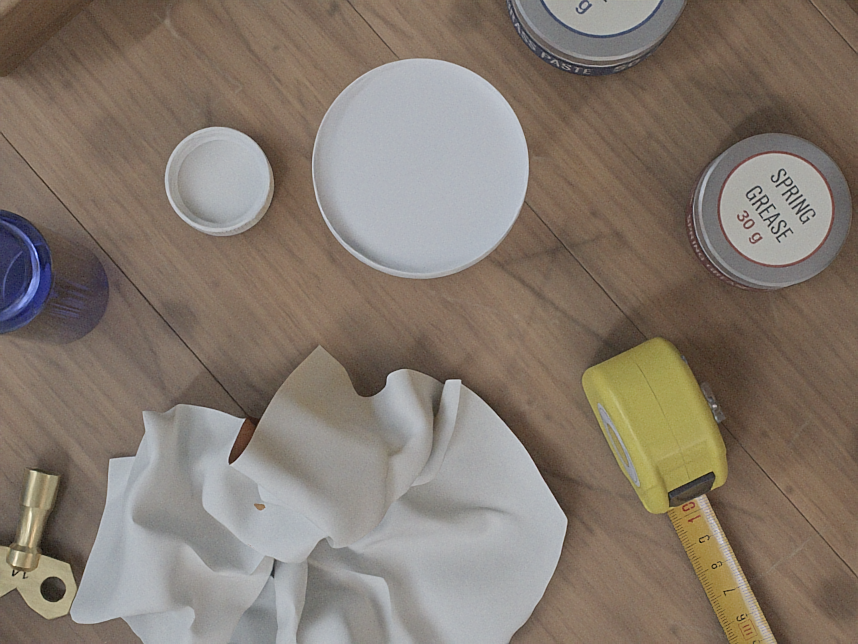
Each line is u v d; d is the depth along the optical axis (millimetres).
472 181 418
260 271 528
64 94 531
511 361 527
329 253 529
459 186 418
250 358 527
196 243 529
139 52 531
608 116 530
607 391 480
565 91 530
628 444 478
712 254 504
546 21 505
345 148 418
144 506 482
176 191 518
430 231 418
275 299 528
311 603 513
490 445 518
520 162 418
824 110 530
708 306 528
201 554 485
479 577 519
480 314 528
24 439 526
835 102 530
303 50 531
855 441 526
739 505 525
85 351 527
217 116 530
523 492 518
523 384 527
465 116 419
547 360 527
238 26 531
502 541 522
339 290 528
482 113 419
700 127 530
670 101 530
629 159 530
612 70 522
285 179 529
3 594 517
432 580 520
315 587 521
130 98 531
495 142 418
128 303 528
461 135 419
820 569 524
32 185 529
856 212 529
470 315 528
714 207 503
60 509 525
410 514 509
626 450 483
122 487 524
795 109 530
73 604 505
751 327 527
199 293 528
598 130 530
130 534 476
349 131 419
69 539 525
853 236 529
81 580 525
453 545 523
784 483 526
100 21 531
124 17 532
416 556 524
